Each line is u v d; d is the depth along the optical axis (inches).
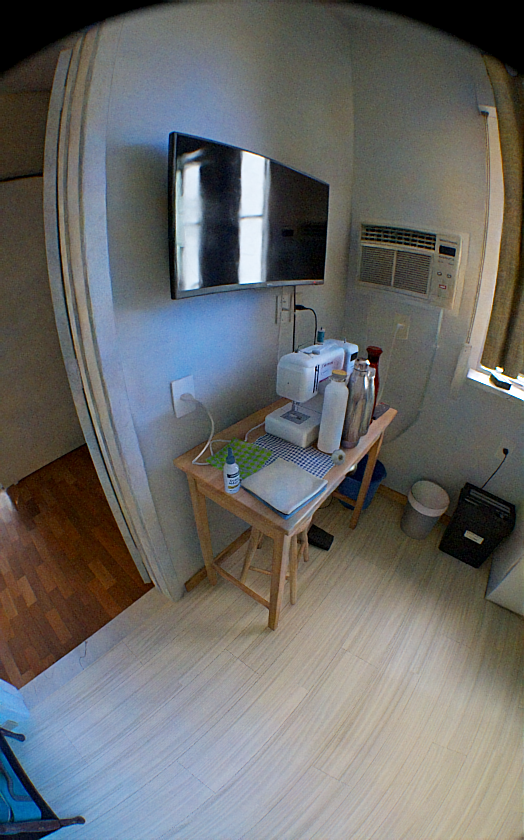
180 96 15.42
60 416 81.20
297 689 39.07
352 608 50.78
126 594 51.77
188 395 35.31
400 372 58.90
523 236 26.25
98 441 36.36
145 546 43.09
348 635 46.46
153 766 27.29
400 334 54.69
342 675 40.59
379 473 70.34
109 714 32.99
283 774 27.69
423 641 43.87
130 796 22.35
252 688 39.26
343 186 41.82
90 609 48.08
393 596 52.18
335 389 34.79
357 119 33.39
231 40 11.83
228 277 29.11
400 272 45.61
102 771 24.76
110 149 15.39
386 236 45.20
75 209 17.26
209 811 22.27
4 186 36.20
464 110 20.37
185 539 47.54
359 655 43.25
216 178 21.53
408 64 18.04
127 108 13.33
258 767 28.66
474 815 14.98
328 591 53.96
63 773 22.41
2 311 54.36
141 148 17.27
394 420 64.90
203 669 41.53
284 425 39.65
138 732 31.48
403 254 44.63
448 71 14.99
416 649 42.83
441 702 34.00
